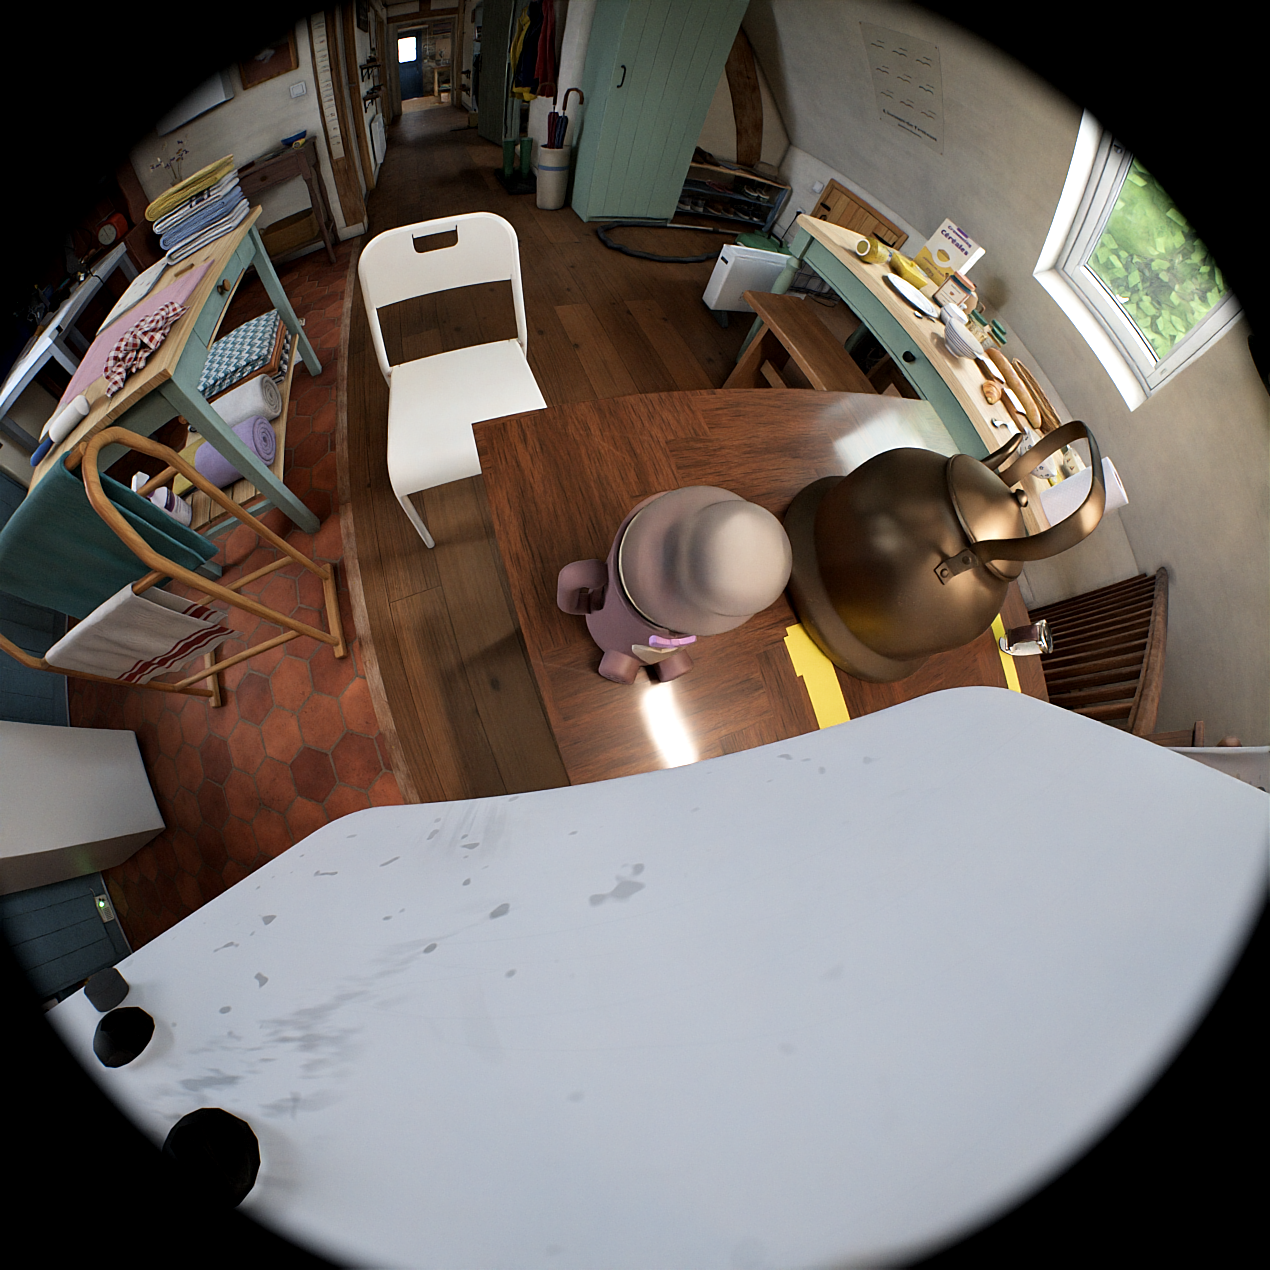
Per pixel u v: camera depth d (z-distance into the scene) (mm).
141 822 579
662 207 1625
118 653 387
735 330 1571
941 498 219
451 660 1048
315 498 1055
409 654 1028
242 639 919
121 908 509
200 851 728
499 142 1917
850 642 313
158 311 257
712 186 1670
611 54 567
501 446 323
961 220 816
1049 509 631
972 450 756
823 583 313
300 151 540
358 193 1120
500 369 864
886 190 1086
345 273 1285
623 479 337
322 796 891
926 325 725
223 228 349
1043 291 690
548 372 1311
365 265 535
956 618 233
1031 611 1537
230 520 778
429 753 985
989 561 191
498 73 1139
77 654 293
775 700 320
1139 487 712
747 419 382
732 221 1985
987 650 393
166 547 397
